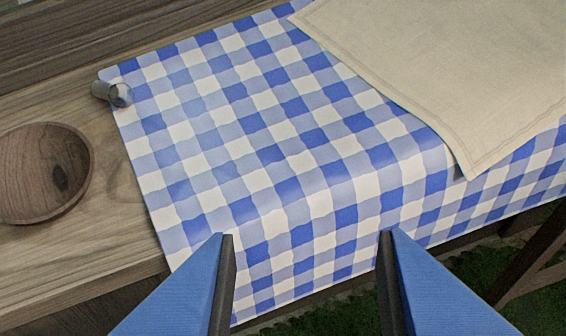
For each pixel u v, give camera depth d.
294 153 0.455
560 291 1.306
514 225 1.328
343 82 0.485
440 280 0.090
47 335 1.033
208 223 0.437
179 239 0.435
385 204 0.457
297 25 0.520
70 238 0.454
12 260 0.452
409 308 0.085
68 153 0.480
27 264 0.448
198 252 0.105
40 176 0.479
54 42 0.517
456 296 0.086
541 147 0.464
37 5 0.487
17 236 0.461
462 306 0.084
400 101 0.465
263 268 0.470
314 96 0.482
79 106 0.515
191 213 0.441
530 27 0.483
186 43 0.530
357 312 1.345
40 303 0.437
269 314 1.332
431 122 0.448
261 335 1.354
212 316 0.096
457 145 0.443
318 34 0.511
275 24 0.526
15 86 0.532
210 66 0.513
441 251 1.364
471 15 0.497
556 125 0.453
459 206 0.492
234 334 1.366
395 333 0.088
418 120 0.452
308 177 0.441
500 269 1.340
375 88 0.476
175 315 0.090
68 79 0.532
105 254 0.443
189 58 0.521
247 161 0.459
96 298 0.976
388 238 0.103
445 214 0.496
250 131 0.475
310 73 0.494
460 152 0.444
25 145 0.486
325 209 0.446
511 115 0.444
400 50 0.491
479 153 0.446
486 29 0.488
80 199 0.452
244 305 0.512
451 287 0.088
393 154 0.443
